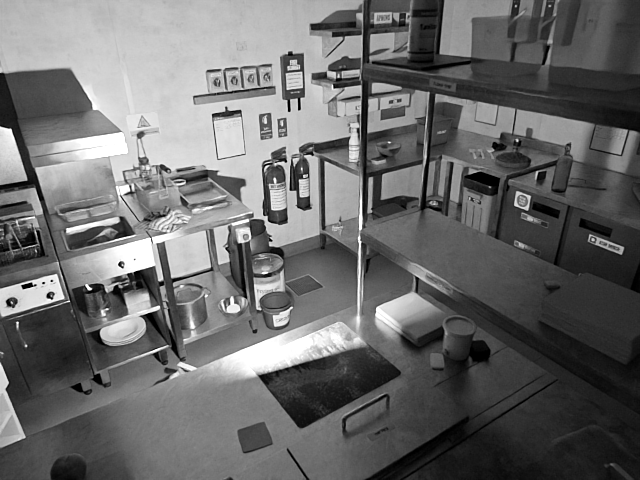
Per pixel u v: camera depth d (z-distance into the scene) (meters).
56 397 2.755
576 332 1.117
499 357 1.644
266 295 3.310
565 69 1.213
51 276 2.342
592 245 2.871
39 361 2.472
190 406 1.480
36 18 2.618
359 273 1.775
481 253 1.501
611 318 1.085
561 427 1.378
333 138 3.962
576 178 3.137
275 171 3.613
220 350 3.081
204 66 3.185
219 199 2.948
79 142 2.244
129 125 3.072
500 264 1.438
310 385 1.543
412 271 1.485
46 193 2.791
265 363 1.641
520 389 1.514
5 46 2.593
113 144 2.329
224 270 3.879
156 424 1.421
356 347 1.704
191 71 3.153
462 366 1.609
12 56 2.625
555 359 1.117
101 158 2.877
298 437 1.366
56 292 2.384
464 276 1.382
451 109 4.427
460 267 1.428
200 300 2.994
